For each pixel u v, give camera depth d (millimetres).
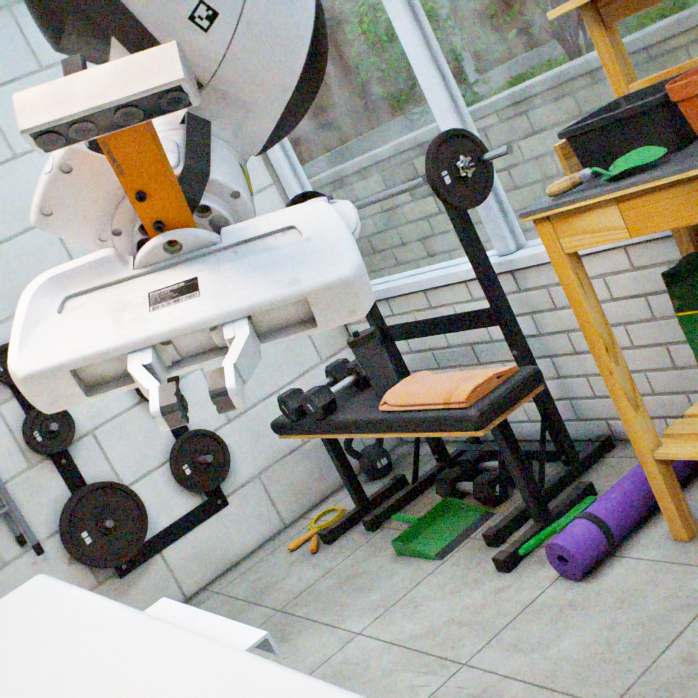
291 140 6645
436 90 2968
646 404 2915
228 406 516
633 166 1968
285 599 3135
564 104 4613
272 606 3131
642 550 2423
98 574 3361
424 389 2766
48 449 3229
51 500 3297
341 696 683
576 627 2248
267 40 598
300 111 648
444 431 2652
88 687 897
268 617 3068
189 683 810
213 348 560
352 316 550
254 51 598
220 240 575
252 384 3710
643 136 2045
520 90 4745
